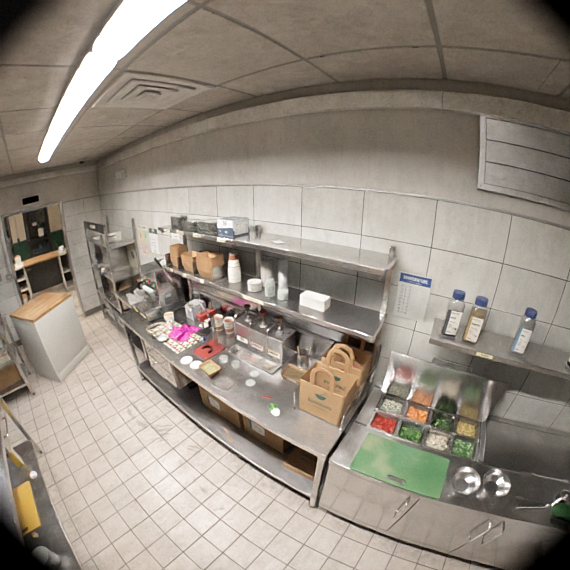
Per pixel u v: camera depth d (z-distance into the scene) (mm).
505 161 882
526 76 587
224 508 1447
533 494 653
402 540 1131
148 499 1389
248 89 1373
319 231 1606
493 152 904
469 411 1247
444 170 1095
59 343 2446
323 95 1258
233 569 982
